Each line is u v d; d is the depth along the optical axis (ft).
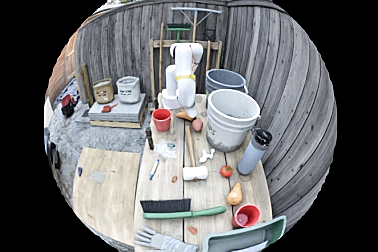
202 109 3.404
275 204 1.862
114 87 7.053
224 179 2.151
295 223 0.857
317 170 1.031
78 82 6.496
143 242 1.204
